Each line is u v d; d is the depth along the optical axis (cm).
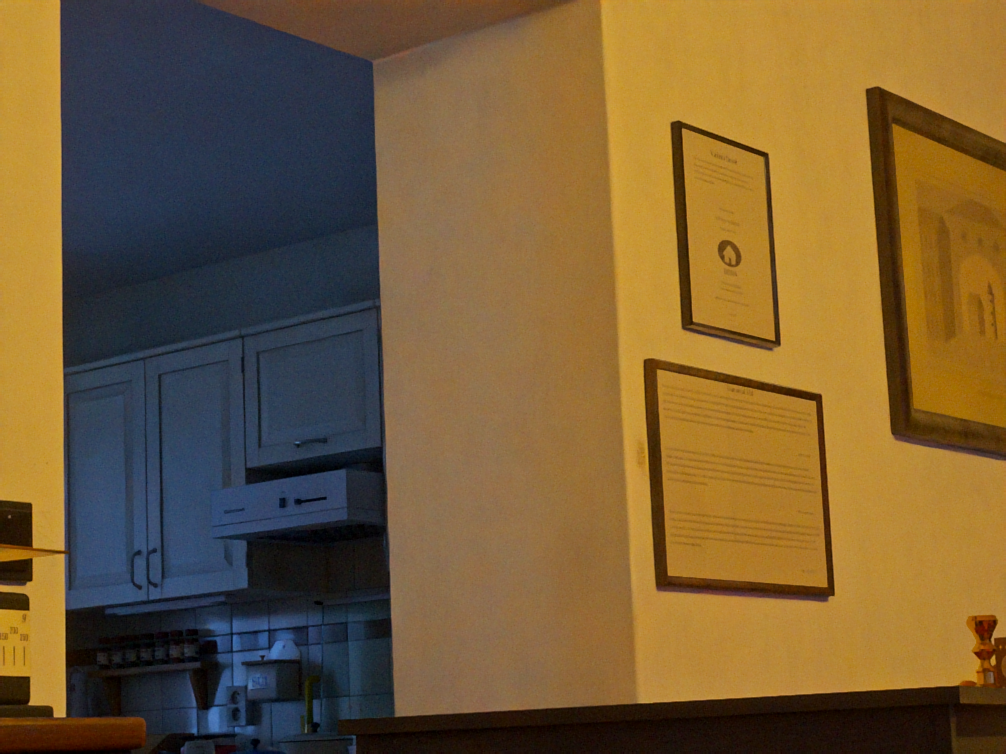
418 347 326.2
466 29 325.9
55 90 227.0
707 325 318.3
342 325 578.7
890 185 367.6
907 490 363.3
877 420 358.5
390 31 325.3
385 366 329.9
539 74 317.2
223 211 600.3
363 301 573.7
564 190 312.0
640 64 316.7
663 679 299.3
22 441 216.9
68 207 589.1
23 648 167.7
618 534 299.5
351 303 623.0
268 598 624.6
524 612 308.2
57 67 227.6
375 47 332.2
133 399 627.4
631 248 308.2
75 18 444.2
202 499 605.2
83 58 468.9
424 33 326.9
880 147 368.5
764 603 322.7
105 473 631.8
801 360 341.6
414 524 322.8
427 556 320.6
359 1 312.1
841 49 367.0
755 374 330.0
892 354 362.7
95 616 664.3
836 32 366.5
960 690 182.3
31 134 223.5
